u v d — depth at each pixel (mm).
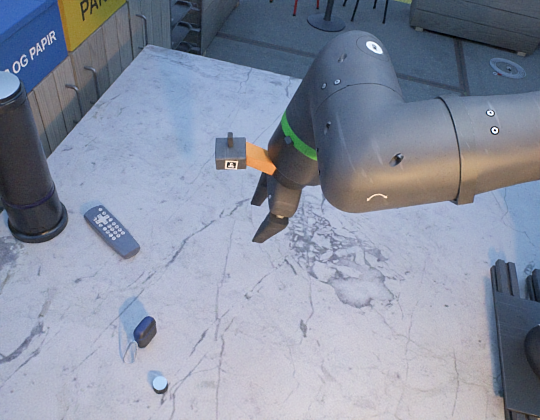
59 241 960
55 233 958
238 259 985
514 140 415
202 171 1151
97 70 1510
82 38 1374
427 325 931
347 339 889
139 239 989
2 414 722
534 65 3554
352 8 3821
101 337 832
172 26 2352
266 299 928
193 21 2790
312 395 808
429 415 807
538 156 420
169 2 2057
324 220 1090
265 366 833
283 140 601
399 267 1022
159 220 1030
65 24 1277
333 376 836
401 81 3122
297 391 809
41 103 1250
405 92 3033
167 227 1020
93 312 863
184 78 1414
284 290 947
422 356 883
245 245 1012
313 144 572
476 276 1031
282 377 823
